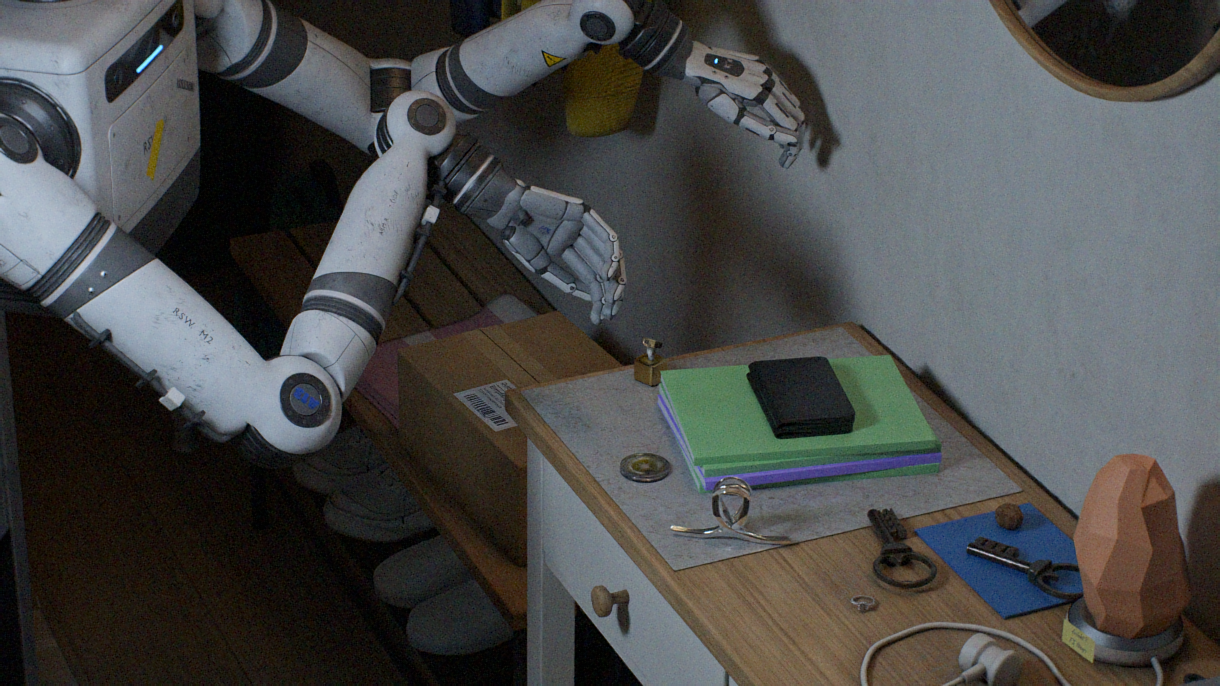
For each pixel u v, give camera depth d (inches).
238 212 190.36
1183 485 97.91
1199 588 98.16
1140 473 93.90
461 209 105.24
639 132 135.42
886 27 111.34
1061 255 102.50
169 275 97.62
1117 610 94.73
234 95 186.55
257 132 195.86
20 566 117.53
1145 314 98.15
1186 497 97.87
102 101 99.49
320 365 100.30
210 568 159.03
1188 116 93.65
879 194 114.38
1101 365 101.36
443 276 151.39
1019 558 101.19
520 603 123.78
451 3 139.45
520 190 104.97
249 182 189.80
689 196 131.45
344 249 101.86
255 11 112.98
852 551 101.70
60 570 158.63
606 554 106.83
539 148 147.73
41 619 153.98
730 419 106.89
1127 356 99.69
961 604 98.77
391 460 135.20
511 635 144.22
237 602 156.05
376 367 140.53
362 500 151.93
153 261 97.44
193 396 97.73
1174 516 94.30
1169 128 94.78
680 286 134.27
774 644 96.44
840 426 105.86
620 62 127.84
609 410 110.35
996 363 108.21
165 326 96.83
